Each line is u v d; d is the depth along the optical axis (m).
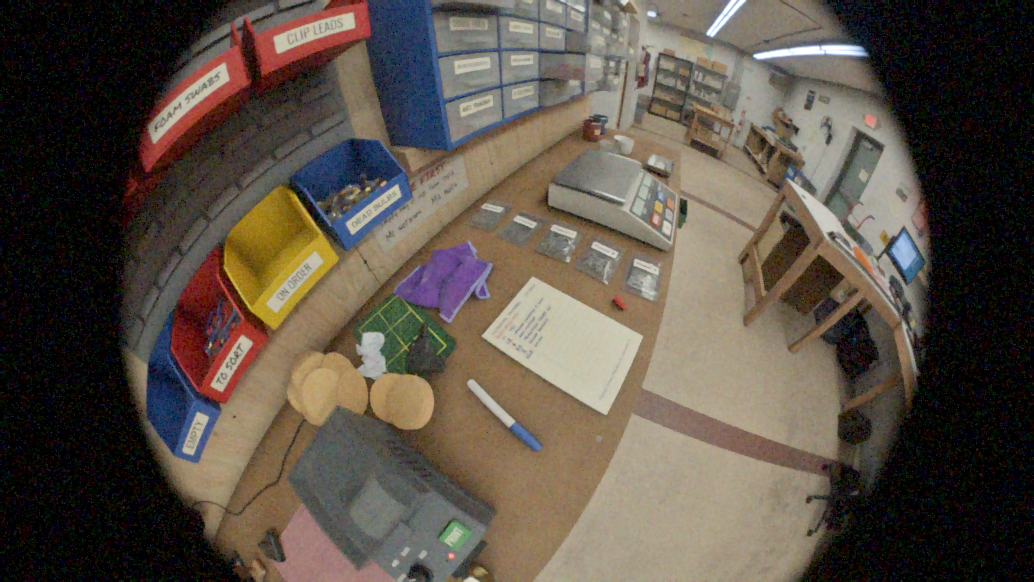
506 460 0.257
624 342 0.349
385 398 0.293
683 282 1.549
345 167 0.267
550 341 0.356
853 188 1.024
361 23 0.100
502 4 0.176
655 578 0.433
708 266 1.642
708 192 2.422
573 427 0.282
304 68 0.118
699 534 0.542
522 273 0.448
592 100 2.632
